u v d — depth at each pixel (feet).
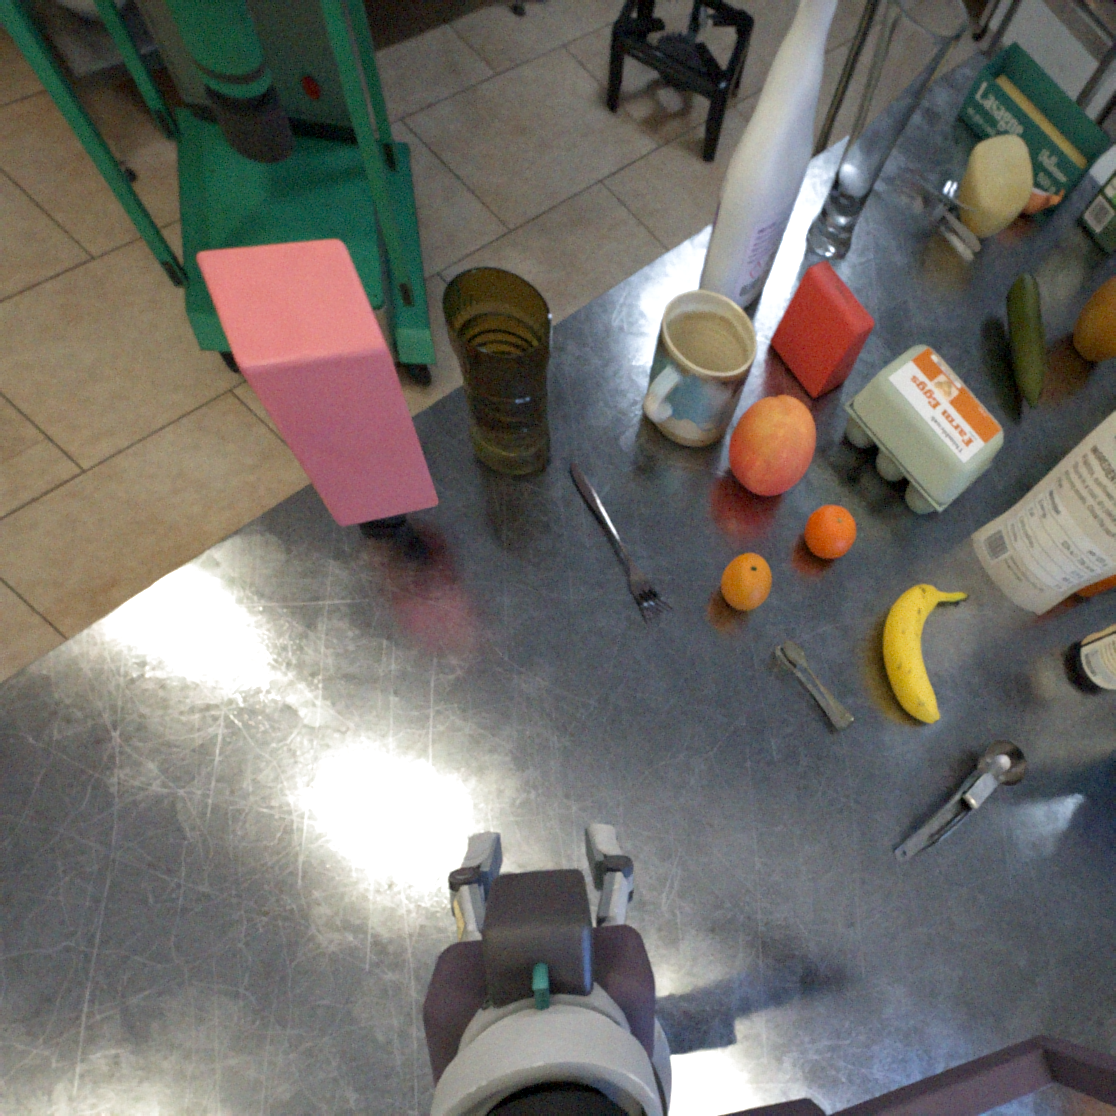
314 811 1.329
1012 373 2.116
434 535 1.506
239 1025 1.225
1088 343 2.149
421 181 5.027
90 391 4.109
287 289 0.910
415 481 1.223
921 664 1.674
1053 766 1.851
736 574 1.539
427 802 1.390
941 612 1.852
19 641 3.751
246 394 4.362
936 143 2.237
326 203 3.999
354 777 1.361
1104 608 2.022
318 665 1.385
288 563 1.409
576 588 1.574
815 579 1.760
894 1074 1.548
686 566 1.664
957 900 1.684
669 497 1.690
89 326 4.182
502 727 1.462
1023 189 2.016
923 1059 1.575
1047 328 2.204
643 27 5.170
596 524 1.620
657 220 5.560
